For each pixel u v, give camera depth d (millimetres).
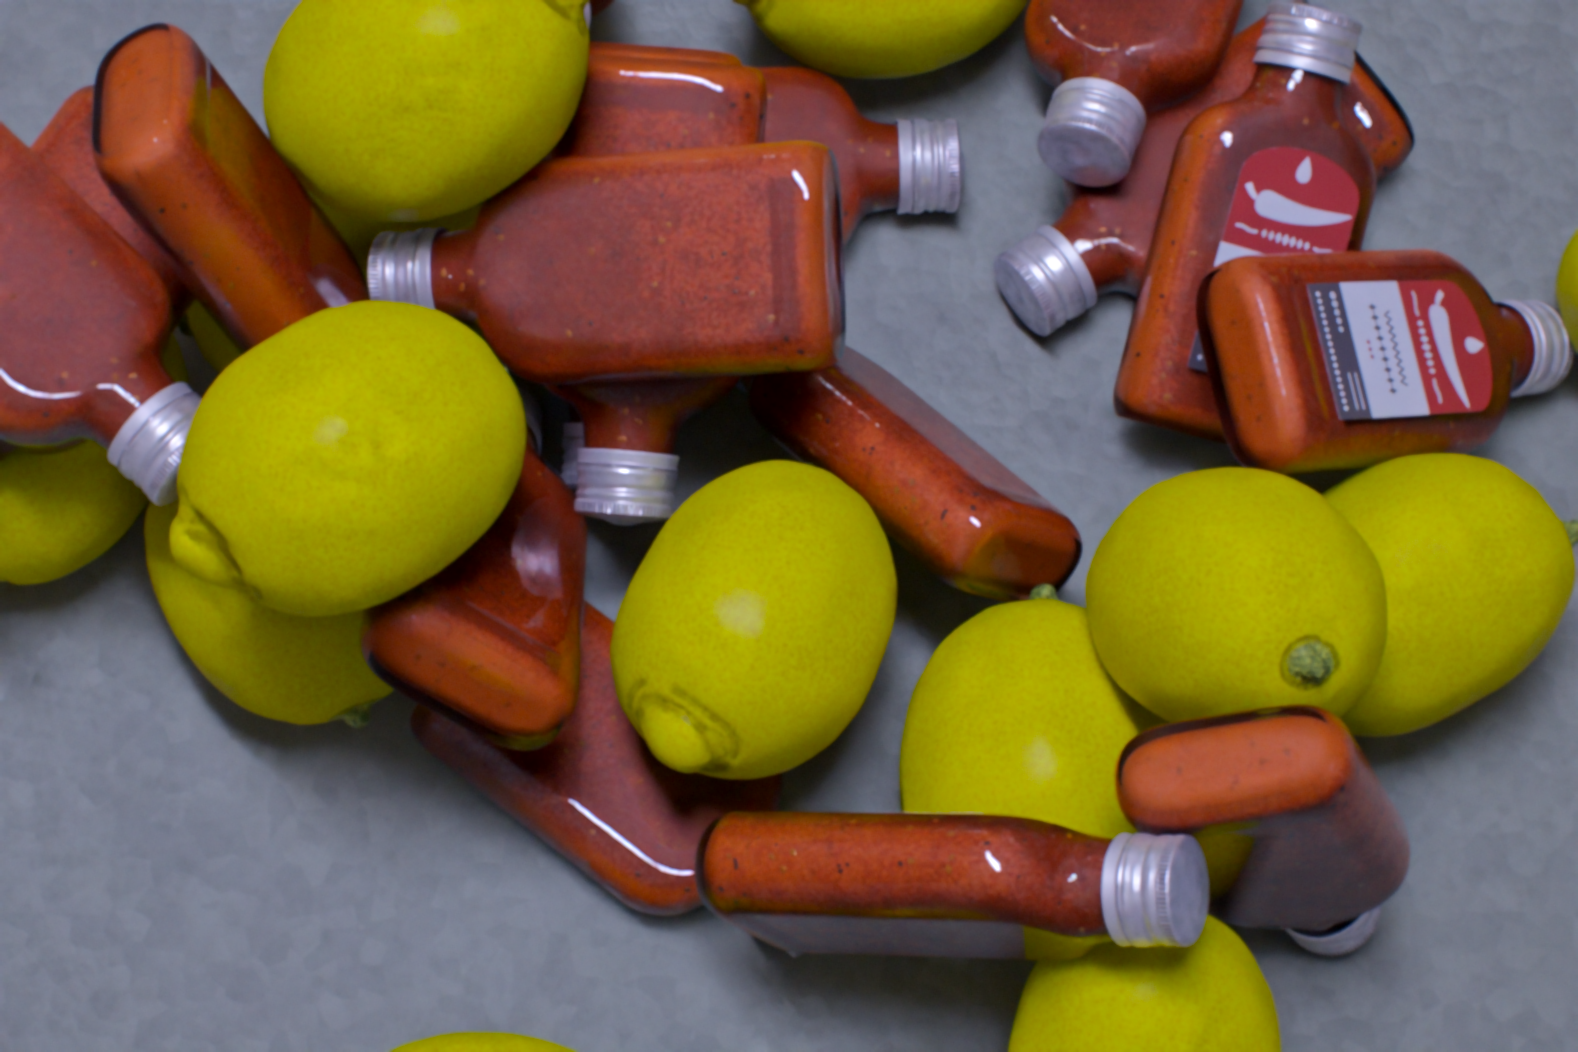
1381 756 961
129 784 952
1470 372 945
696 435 987
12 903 940
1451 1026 937
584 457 924
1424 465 921
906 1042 933
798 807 953
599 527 978
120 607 968
